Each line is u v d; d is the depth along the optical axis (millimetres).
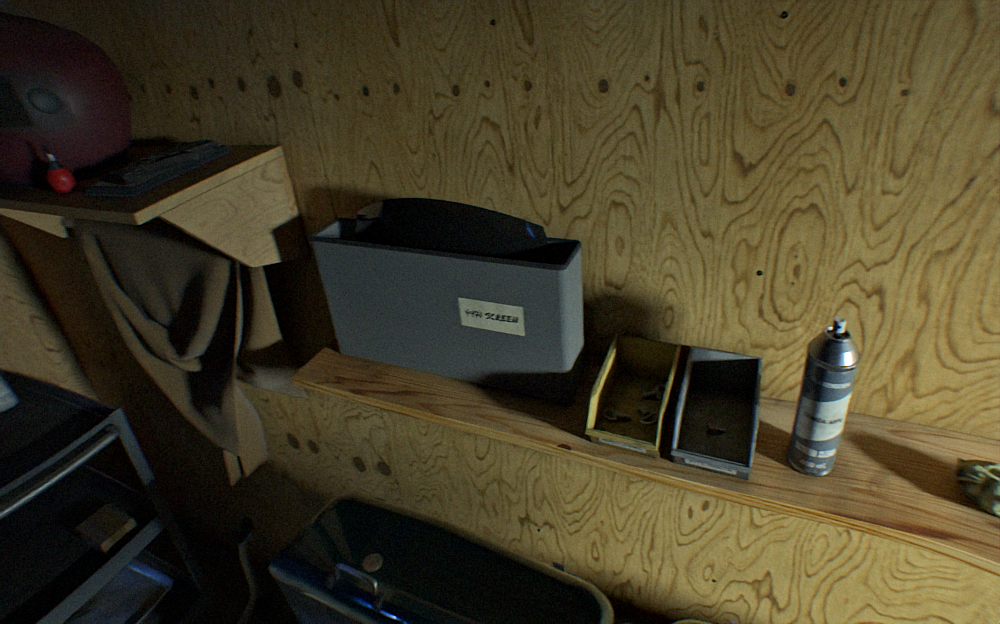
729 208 790
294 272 1267
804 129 704
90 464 2164
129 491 1802
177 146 1102
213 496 2051
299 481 1691
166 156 1031
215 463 1909
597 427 870
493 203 957
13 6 1284
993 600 881
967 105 622
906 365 772
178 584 1960
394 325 1023
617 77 778
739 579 1092
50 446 1510
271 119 1094
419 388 1009
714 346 895
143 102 1244
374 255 967
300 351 1391
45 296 1959
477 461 1280
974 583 880
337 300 1061
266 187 1087
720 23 693
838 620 1029
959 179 653
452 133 932
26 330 1925
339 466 1550
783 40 670
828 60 657
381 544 1070
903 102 642
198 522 2254
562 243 891
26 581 1607
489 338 935
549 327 870
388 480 1474
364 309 1039
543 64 815
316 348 1357
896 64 630
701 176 788
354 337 1088
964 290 701
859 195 707
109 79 1098
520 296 868
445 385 1007
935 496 696
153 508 1764
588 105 813
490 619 921
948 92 623
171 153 1026
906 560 910
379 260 967
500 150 907
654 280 890
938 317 727
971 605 899
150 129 1275
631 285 911
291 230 1159
